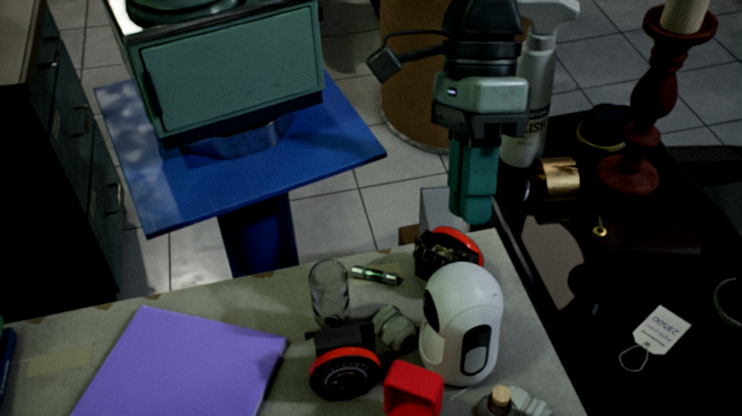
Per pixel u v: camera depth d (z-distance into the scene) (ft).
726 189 3.636
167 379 2.311
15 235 5.467
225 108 3.191
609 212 2.891
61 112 5.384
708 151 3.686
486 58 1.918
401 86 7.491
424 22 6.743
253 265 4.172
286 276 2.641
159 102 3.021
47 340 2.478
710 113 8.126
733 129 7.919
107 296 6.167
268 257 4.145
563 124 3.297
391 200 7.283
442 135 7.606
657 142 2.821
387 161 7.716
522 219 2.875
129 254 6.857
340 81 8.801
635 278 2.650
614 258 2.680
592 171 3.065
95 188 5.947
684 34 2.470
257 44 3.053
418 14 6.727
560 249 2.757
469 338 2.072
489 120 1.898
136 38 2.801
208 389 2.279
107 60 9.219
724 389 2.332
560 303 2.575
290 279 2.630
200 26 2.883
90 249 5.738
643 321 2.516
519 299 2.539
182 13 2.893
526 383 2.303
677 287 2.618
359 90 8.658
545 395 2.273
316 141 3.518
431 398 1.997
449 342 2.104
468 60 1.925
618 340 2.462
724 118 8.055
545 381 2.308
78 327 2.511
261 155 3.452
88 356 2.423
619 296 2.593
